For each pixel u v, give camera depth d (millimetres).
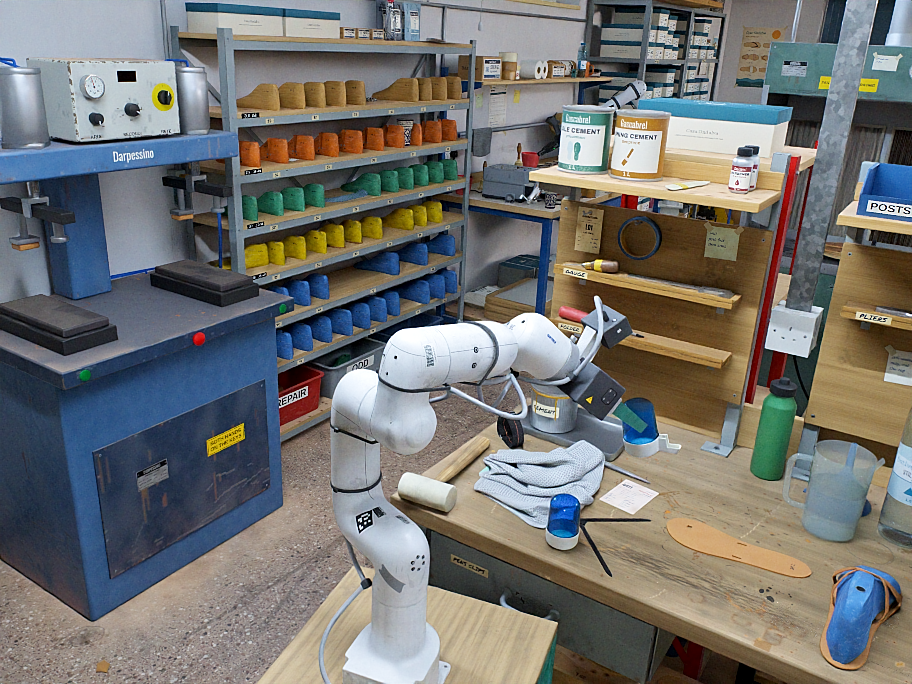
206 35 2677
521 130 5071
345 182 3755
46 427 2175
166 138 2355
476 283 5037
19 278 2536
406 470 3271
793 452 1703
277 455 2885
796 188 3567
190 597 2485
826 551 1403
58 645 2269
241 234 2889
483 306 4582
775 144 1727
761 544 1415
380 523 1096
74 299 2536
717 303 1579
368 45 3234
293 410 3413
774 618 1230
